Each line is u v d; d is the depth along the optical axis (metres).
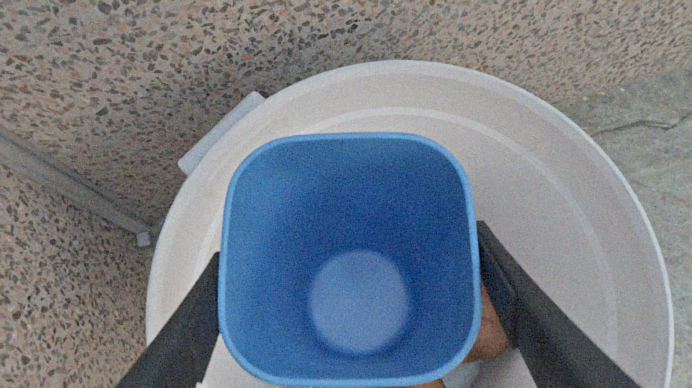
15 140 0.454
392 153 0.149
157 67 0.427
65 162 0.526
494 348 0.525
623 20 0.581
